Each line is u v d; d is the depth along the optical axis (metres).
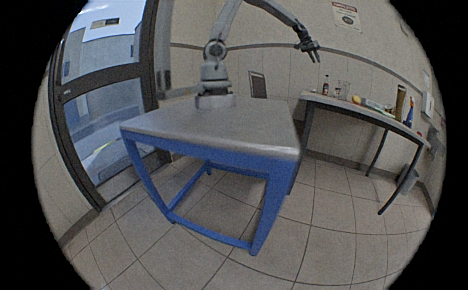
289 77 1.119
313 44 0.429
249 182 1.045
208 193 0.928
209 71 0.389
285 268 0.419
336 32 0.638
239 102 0.562
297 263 0.432
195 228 0.538
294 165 0.190
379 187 0.756
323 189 0.912
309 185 0.974
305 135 0.662
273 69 1.158
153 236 0.540
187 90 0.335
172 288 0.275
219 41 0.355
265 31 0.981
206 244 0.565
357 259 0.299
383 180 0.819
